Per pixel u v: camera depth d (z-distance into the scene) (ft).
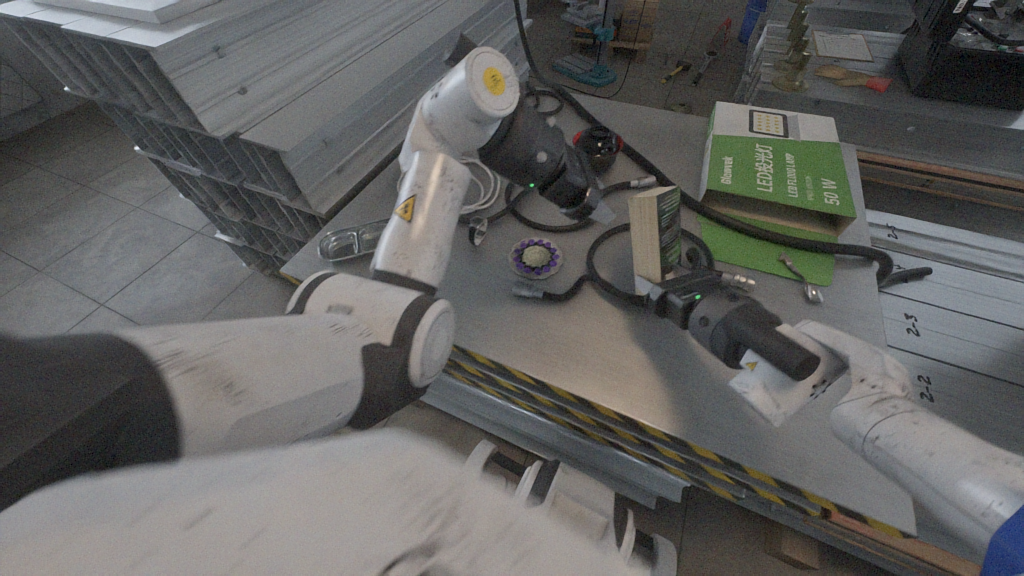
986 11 4.959
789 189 2.742
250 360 0.604
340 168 3.373
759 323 1.356
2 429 0.291
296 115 3.083
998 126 4.339
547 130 1.398
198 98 2.762
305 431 0.701
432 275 1.157
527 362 2.195
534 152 1.384
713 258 2.499
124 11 2.670
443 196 1.181
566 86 8.958
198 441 0.497
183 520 0.168
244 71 2.988
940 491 0.865
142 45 2.414
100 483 0.204
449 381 3.483
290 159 2.931
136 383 0.396
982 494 0.803
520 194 2.983
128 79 2.979
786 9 7.052
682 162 3.302
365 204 3.106
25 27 2.927
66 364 0.365
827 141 3.085
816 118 3.298
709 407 2.000
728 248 2.665
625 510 2.030
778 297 2.409
